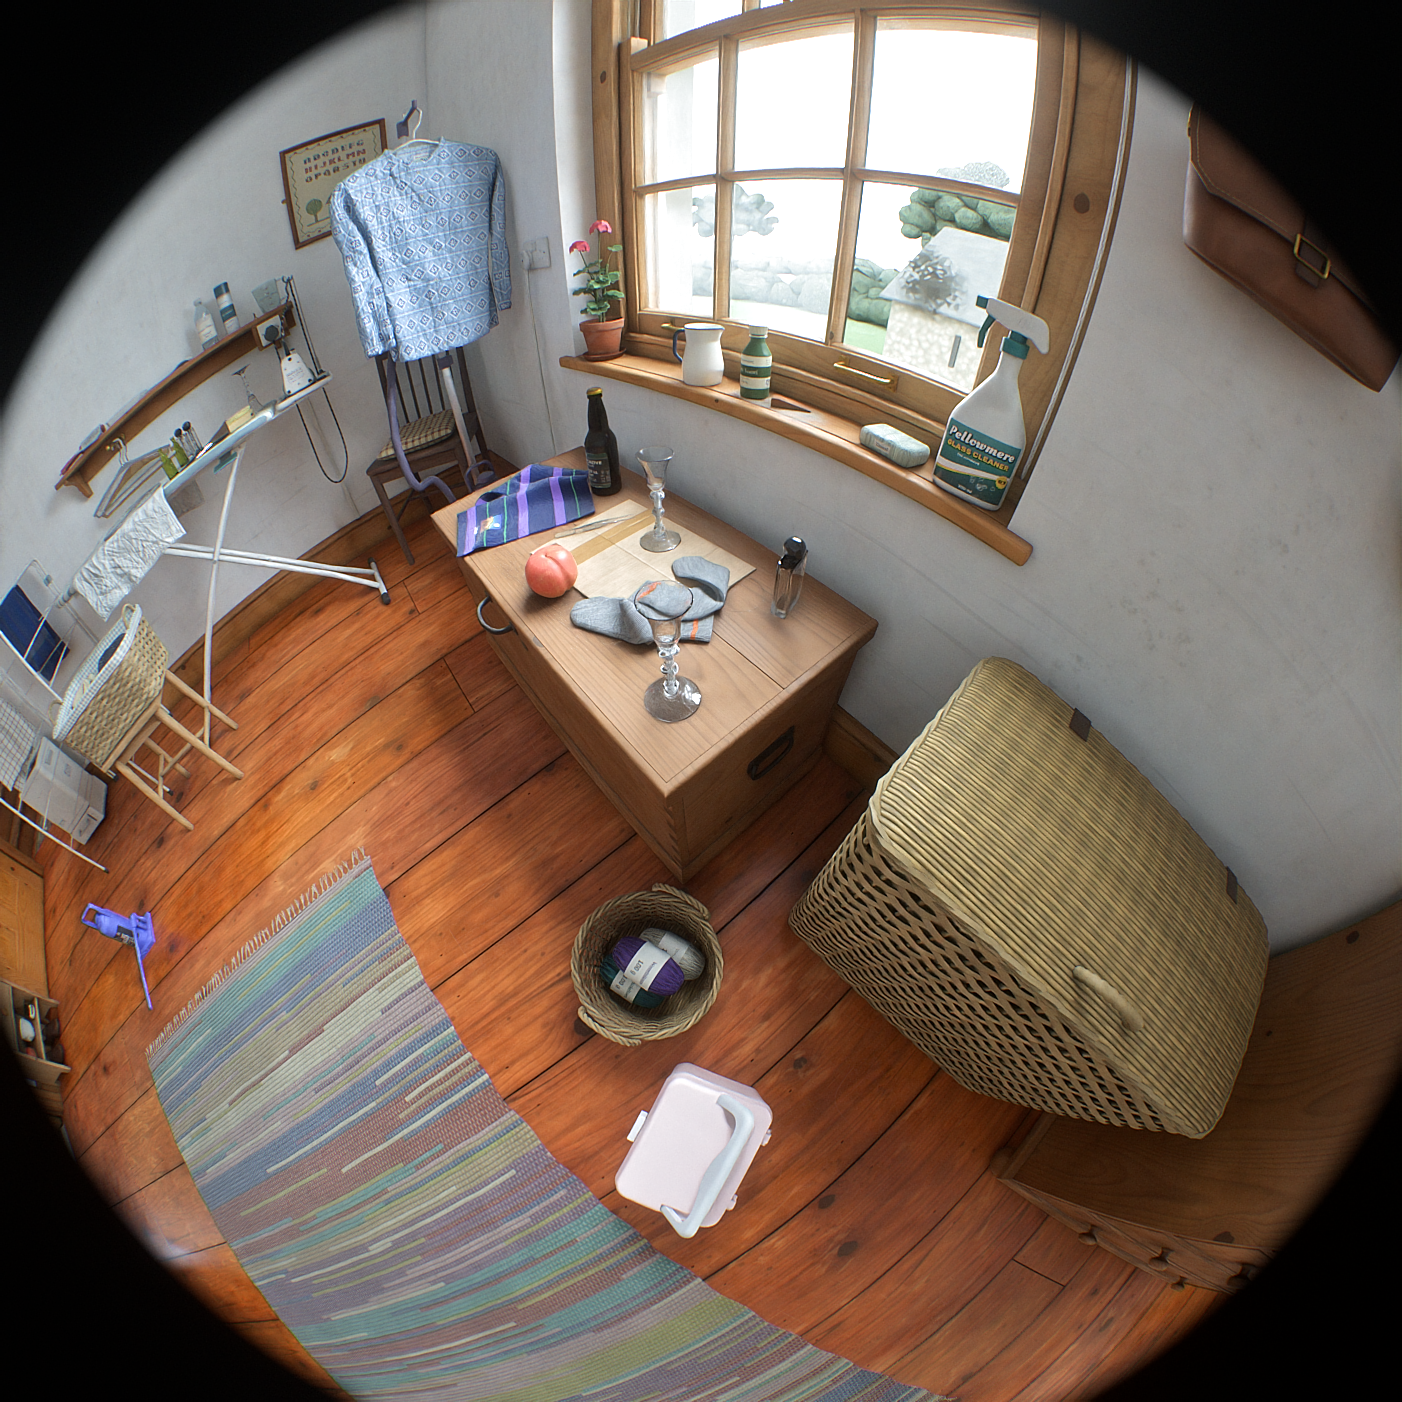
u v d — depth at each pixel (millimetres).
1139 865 342
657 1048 752
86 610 597
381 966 781
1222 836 387
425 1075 659
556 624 670
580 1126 648
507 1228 482
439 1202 488
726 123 351
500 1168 567
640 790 705
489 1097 658
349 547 1572
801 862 976
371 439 1361
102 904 604
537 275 797
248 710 1161
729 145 394
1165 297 166
